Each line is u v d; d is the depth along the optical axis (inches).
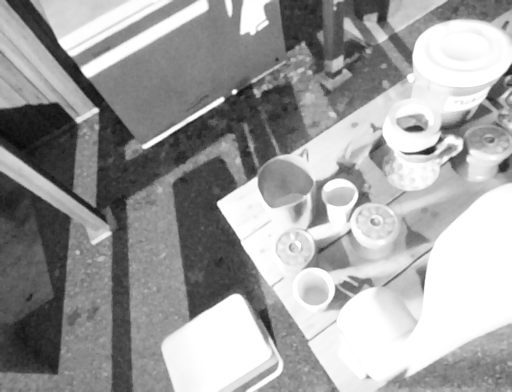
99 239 76.55
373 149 36.27
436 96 32.34
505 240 9.33
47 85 88.95
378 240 27.18
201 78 81.51
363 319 16.22
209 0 69.56
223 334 47.51
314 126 80.63
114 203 81.60
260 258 32.72
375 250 29.22
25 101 88.72
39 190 61.50
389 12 92.11
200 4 69.12
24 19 76.79
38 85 87.78
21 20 76.62
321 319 28.71
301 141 79.11
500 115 34.99
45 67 85.79
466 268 10.49
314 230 33.01
